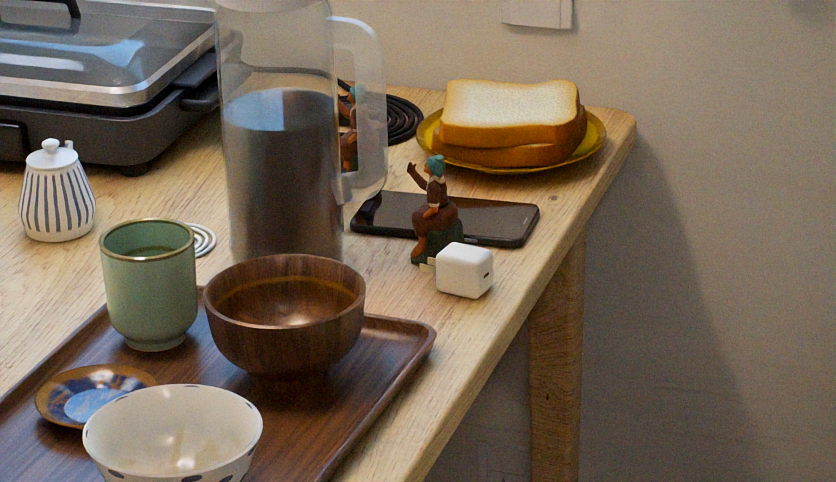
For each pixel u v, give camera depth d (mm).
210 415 1395
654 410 2121
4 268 1713
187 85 1886
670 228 2033
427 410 1491
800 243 1993
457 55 2033
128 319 1548
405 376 1503
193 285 1560
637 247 2053
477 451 2205
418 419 1480
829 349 2028
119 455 1377
